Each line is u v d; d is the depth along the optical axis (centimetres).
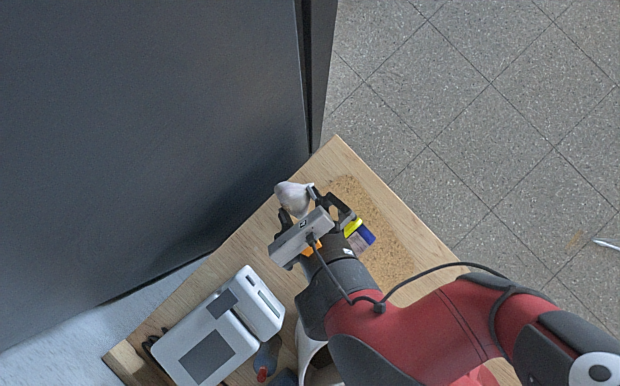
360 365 38.0
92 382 62.8
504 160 167.4
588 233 166.4
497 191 167.0
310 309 46.4
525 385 29.8
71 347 65.0
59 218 32.1
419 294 74.3
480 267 42.6
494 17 169.5
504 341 33.3
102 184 33.3
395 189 167.0
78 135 25.1
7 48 16.4
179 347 61.2
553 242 166.3
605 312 165.2
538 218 166.6
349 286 44.4
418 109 168.2
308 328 45.3
